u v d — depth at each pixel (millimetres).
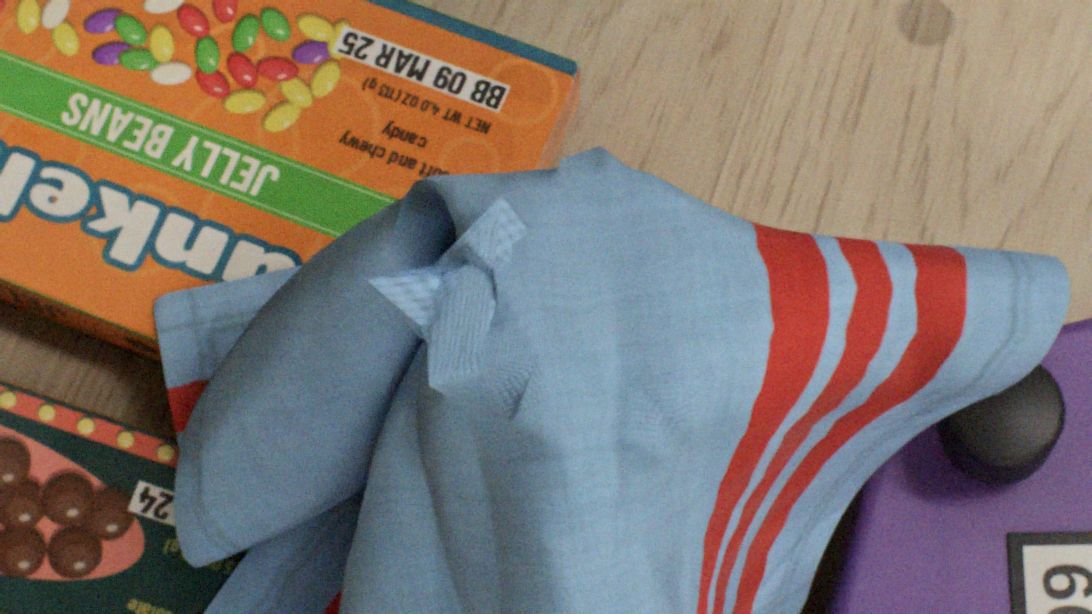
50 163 569
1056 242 582
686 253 413
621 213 415
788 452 448
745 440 426
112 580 535
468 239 413
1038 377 504
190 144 570
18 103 574
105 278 559
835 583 518
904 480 519
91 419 548
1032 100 594
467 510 434
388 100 573
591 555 412
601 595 415
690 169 589
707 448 416
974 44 599
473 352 407
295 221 563
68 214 564
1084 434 522
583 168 420
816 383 425
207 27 580
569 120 590
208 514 520
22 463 544
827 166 589
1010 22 601
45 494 542
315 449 499
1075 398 524
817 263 419
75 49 579
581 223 415
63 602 534
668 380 404
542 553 415
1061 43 599
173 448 545
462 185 422
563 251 413
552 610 418
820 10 603
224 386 509
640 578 418
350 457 502
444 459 437
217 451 513
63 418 548
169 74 576
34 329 576
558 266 411
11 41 579
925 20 601
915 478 519
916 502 517
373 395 484
